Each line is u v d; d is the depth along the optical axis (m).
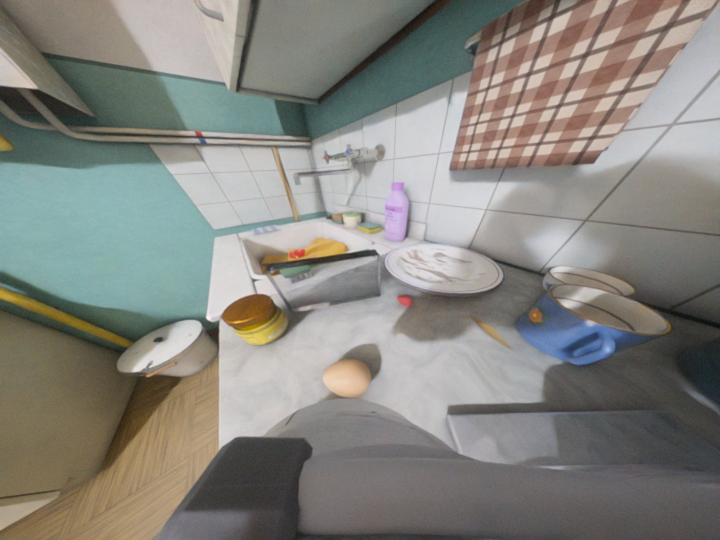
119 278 0.727
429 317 0.272
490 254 0.422
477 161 0.312
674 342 0.215
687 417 0.153
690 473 0.107
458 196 0.416
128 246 0.692
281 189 0.886
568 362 0.200
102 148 0.546
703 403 0.161
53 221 0.566
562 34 0.195
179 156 0.640
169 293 0.858
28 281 0.602
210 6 0.347
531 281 0.340
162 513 0.517
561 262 0.326
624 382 0.180
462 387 0.183
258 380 0.201
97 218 0.613
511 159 0.274
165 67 0.532
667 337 0.221
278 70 0.448
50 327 0.691
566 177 0.273
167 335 0.831
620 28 0.170
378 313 0.285
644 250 0.249
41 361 0.618
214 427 0.691
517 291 0.316
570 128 0.220
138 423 0.715
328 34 0.342
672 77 0.185
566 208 0.289
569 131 0.221
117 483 0.574
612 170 0.239
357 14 0.302
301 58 0.407
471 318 0.265
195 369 0.872
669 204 0.219
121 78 0.503
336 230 0.763
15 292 0.577
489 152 0.291
